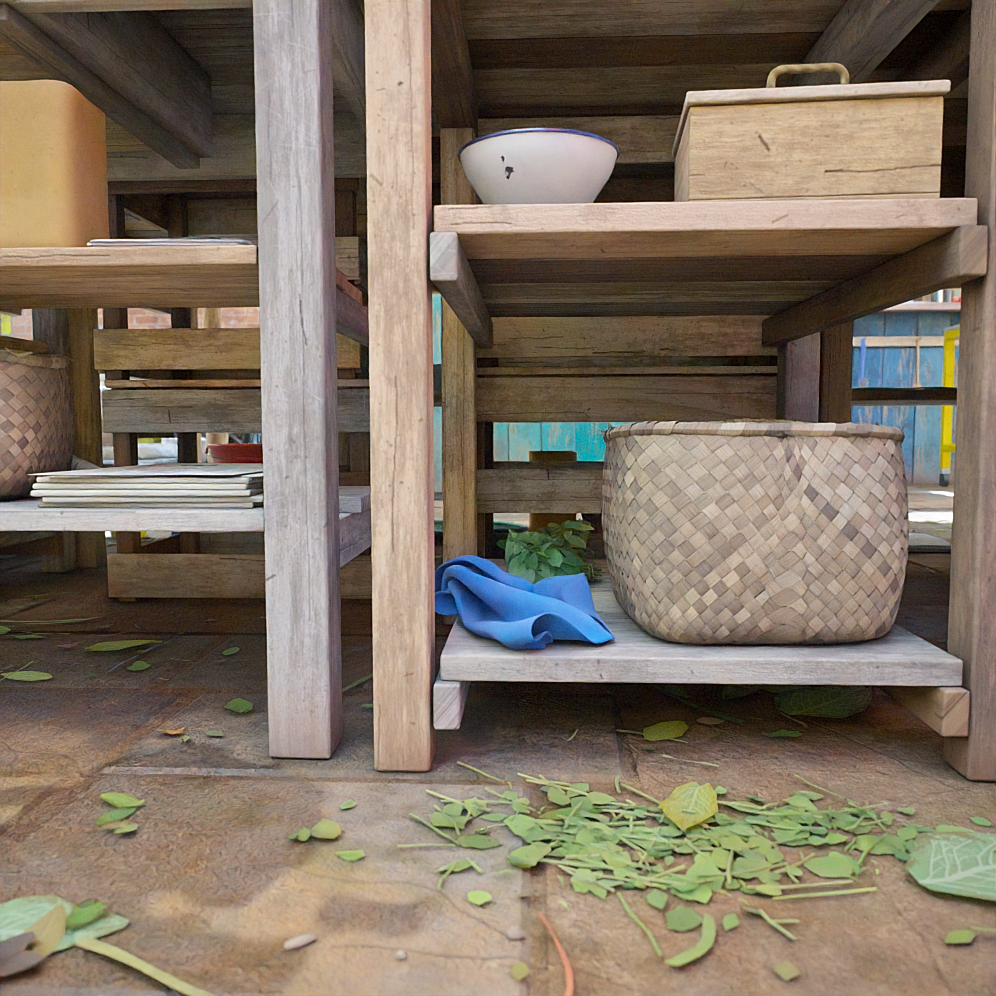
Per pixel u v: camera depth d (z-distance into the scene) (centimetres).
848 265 86.9
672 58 118.7
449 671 75.3
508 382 140.0
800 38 112.6
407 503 73.8
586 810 67.7
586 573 109.2
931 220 70.8
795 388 127.4
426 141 72.4
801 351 127.0
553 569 105.7
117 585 149.7
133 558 149.2
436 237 71.9
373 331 72.9
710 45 114.6
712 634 76.4
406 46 71.0
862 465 74.6
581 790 71.1
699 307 117.9
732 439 73.8
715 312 123.1
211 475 82.6
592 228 72.1
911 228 71.1
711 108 74.0
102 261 76.6
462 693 78.0
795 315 114.4
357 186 142.8
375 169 71.9
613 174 167.9
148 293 92.8
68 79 89.3
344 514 94.0
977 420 71.9
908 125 72.3
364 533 102.5
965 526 73.9
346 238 143.5
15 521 79.2
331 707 79.0
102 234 86.5
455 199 127.7
